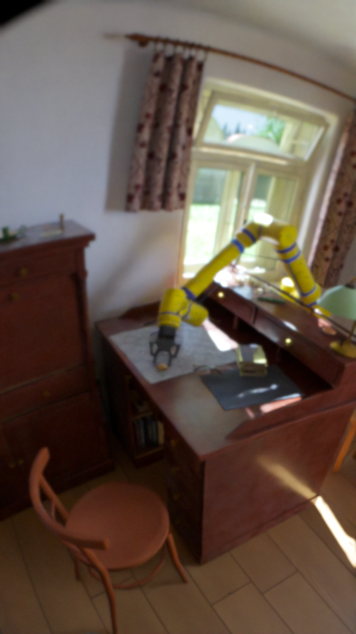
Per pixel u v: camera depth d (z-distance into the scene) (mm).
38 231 909
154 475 1967
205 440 1153
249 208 1676
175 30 549
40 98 541
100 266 1372
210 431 1184
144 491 1333
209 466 1208
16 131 598
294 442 1468
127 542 1191
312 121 1284
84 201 1057
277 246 1399
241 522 1676
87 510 1220
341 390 1415
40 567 1464
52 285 987
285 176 1616
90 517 1207
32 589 1390
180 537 1774
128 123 863
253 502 1612
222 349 1539
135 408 1731
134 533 1219
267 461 1438
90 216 1135
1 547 1450
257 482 1507
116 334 1455
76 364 1314
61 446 1550
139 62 626
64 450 1580
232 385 1370
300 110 1261
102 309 1564
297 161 1552
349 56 857
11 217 885
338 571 1883
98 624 1401
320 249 2056
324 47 800
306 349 1377
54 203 972
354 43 707
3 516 1515
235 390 1354
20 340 1045
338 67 998
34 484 921
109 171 1012
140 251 1450
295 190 1745
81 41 410
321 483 1974
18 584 1379
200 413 1229
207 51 672
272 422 1275
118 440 2059
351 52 807
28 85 459
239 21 588
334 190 1722
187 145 1063
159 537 1235
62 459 1607
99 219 1176
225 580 1697
